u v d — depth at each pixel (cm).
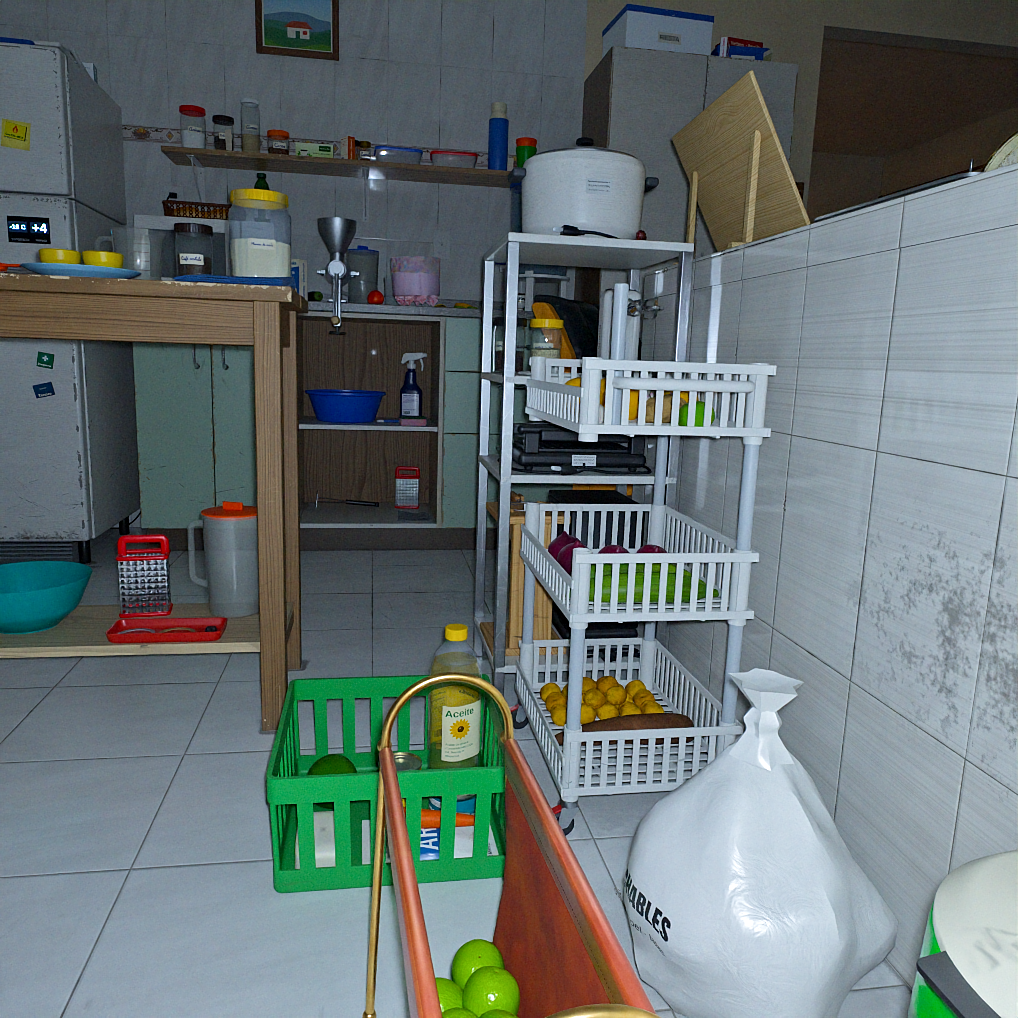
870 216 102.9
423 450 336.5
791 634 122.2
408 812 107.9
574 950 63.0
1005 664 81.0
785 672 123.9
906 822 95.8
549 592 128.3
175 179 303.6
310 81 305.0
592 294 307.0
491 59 313.9
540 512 152.8
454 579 263.5
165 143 300.9
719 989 80.3
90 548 268.9
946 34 340.9
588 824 126.4
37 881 108.6
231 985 92.0
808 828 82.5
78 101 247.1
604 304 173.3
